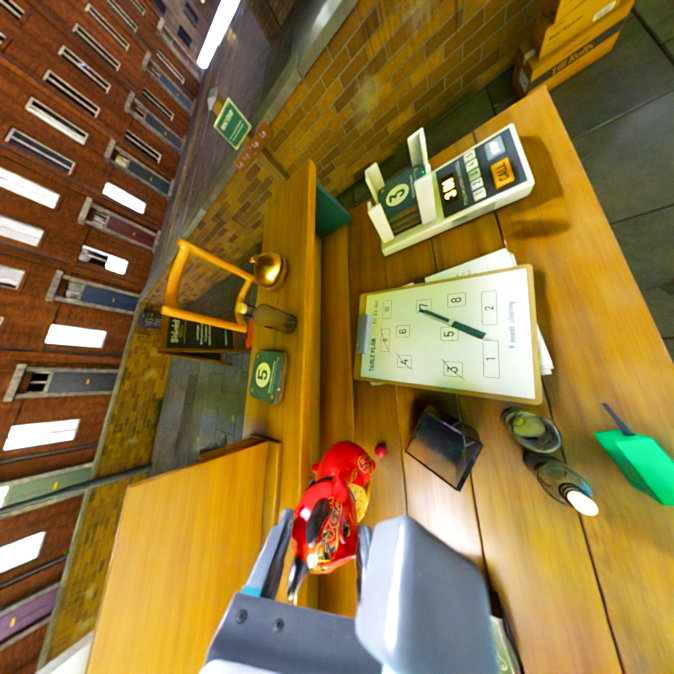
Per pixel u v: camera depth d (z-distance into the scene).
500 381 0.271
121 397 4.152
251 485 0.270
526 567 0.234
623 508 0.203
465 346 0.305
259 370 0.348
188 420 3.441
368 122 1.494
